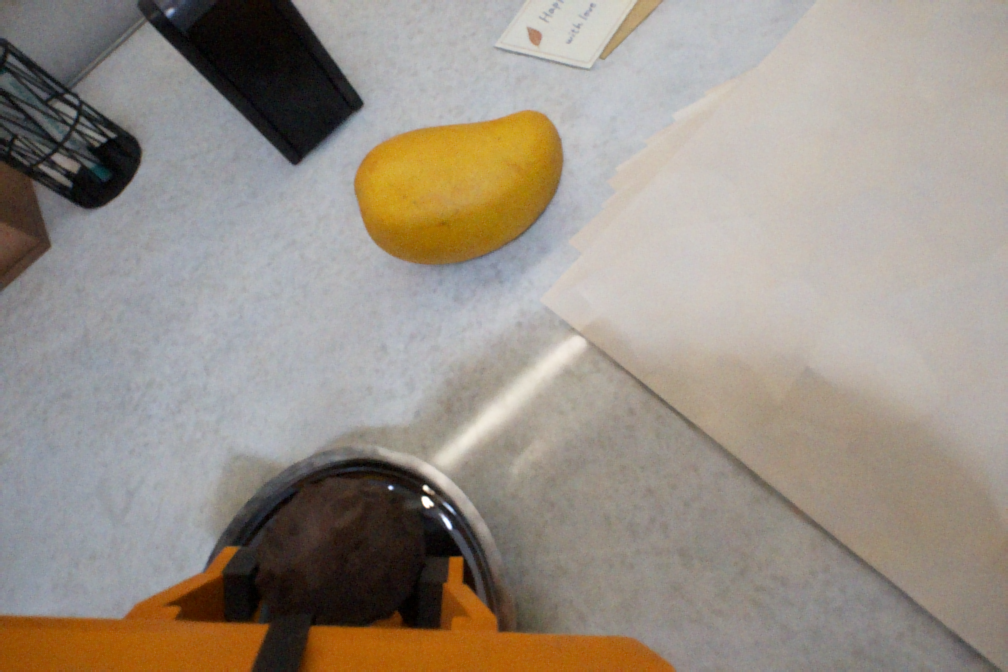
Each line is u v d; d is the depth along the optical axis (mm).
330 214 338
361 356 290
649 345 235
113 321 369
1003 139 218
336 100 348
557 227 279
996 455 182
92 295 388
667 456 220
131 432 325
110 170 411
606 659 138
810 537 194
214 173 393
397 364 280
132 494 307
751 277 231
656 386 227
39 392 367
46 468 338
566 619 210
